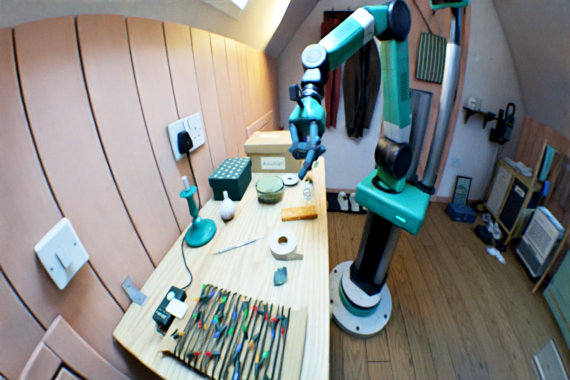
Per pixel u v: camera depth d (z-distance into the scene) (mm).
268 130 1357
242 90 870
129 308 297
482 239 1231
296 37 1447
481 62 1022
